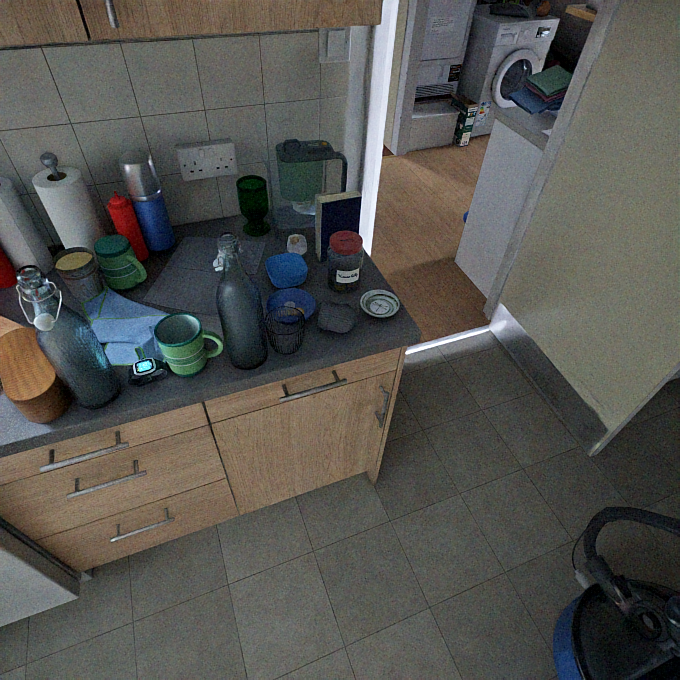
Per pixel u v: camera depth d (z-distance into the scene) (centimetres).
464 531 164.2
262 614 143.9
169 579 149.5
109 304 105.6
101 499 112.8
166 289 111.3
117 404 88.5
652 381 150.3
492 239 234.6
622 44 135.1
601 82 144.3
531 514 169.5
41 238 110.6
